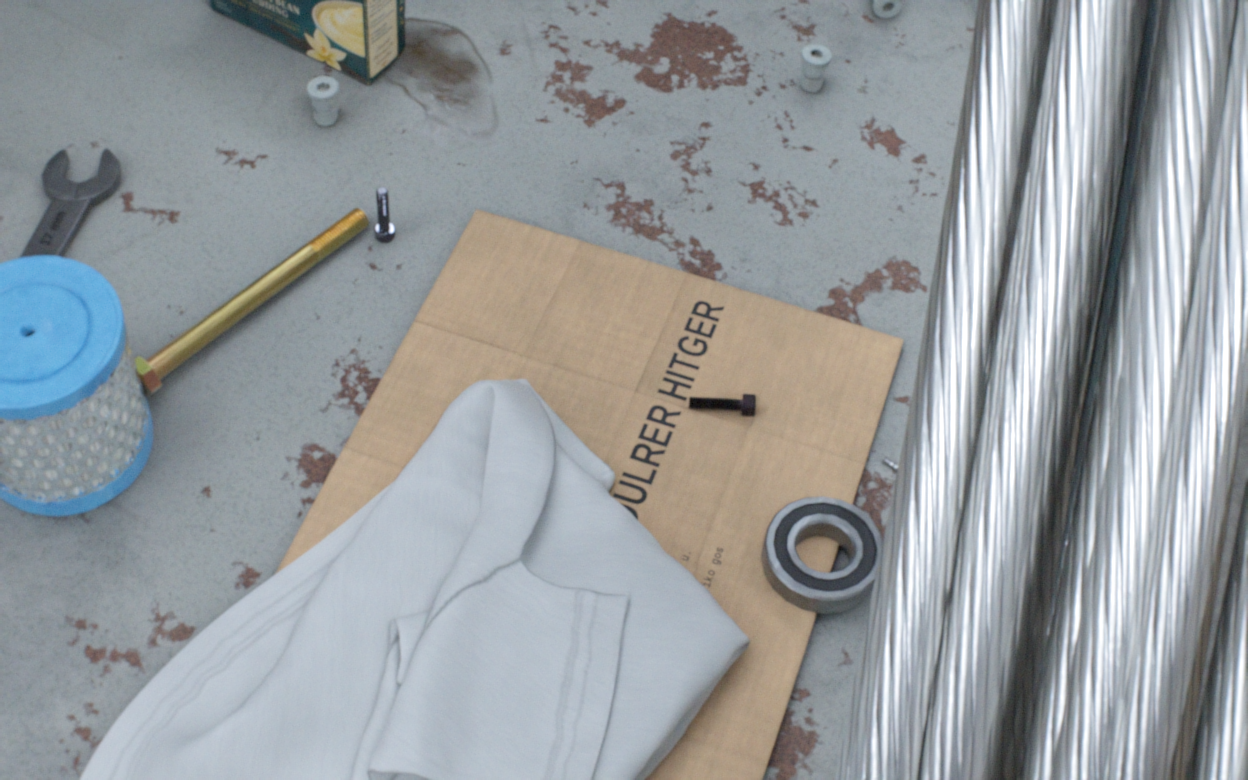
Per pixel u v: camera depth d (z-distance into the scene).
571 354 0.746
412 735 0.603
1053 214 0.380
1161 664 0.365
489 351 0.744
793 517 0.688
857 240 0.807
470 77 0.856
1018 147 0.394
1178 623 0.364
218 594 0.664
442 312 0.755
